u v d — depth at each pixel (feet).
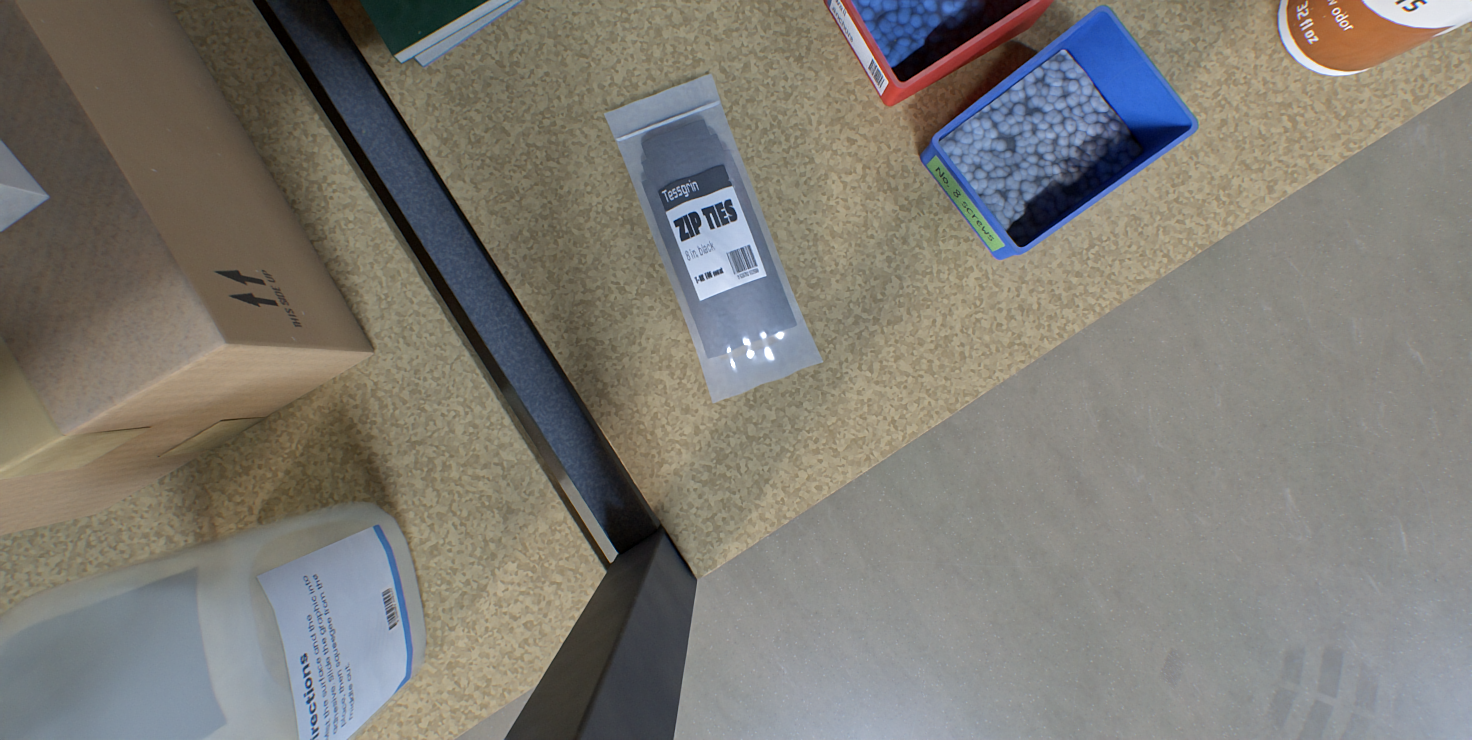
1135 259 1.774
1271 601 2.395
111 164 1.247
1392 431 2.416
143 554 1.742
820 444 1.756
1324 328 2.428
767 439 1.756
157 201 1.286
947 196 1.778
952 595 2.392
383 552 1.605
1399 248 2.438
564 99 1.785
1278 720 2.381
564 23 1.792
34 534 1.743
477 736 2.371
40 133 1.248
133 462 1.544
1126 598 2.394
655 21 1.792
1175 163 1.783
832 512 2.401
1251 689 2.384
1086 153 1.718
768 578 2.393
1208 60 1.793
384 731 1.728
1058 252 1.774
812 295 1.769
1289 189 1.781
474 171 1.777
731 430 1.756
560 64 1.788
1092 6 1.797
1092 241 1.775
